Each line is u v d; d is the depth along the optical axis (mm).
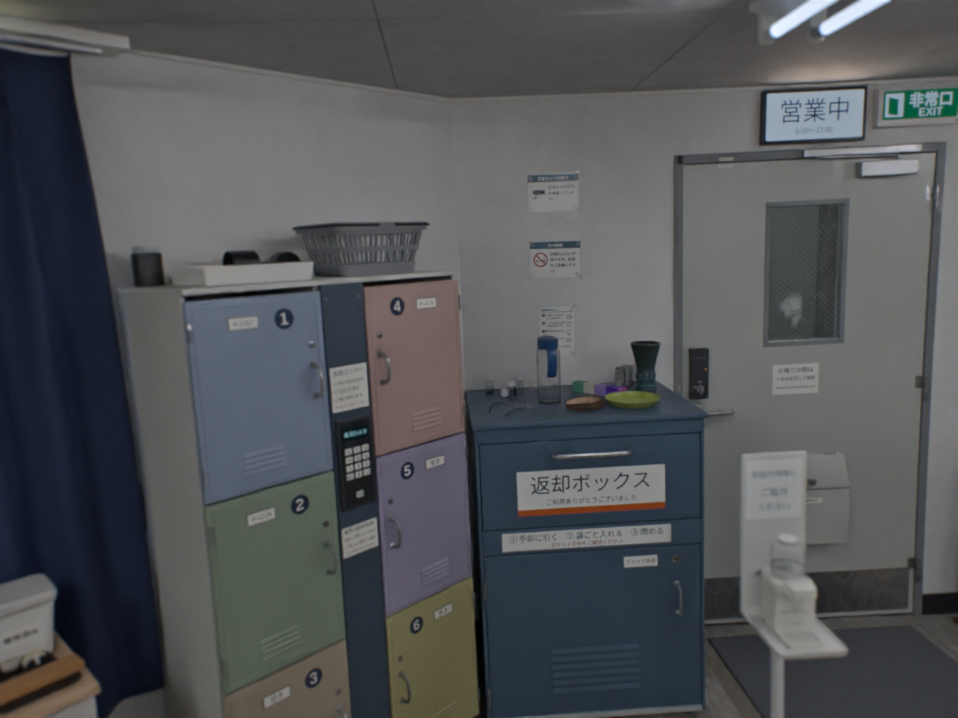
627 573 2664
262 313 1954
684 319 3174
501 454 2567
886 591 3428
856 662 3081
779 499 1741
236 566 1964
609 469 2598
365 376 2207
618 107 3019
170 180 2223
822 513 3257
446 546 2505
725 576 3372
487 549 2618
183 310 1817
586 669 2713
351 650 2258
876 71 2879
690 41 2280
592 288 3129
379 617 2324
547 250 3091
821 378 3252
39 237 1931
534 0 1824
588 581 2660
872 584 3418
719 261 3143
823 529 3269
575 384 3023
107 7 1771
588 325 3153
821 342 3222
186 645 2123
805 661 3097
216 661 1973
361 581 2262
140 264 2055
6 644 1794
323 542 2150
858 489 3343
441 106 2940
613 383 3158
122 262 2147
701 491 2632
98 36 1954
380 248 2315
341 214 2652
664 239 3114
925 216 3166
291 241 2520
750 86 3024
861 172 3072
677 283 3139
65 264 2012
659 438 2592
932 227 3169
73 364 2040
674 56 2455
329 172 2603
